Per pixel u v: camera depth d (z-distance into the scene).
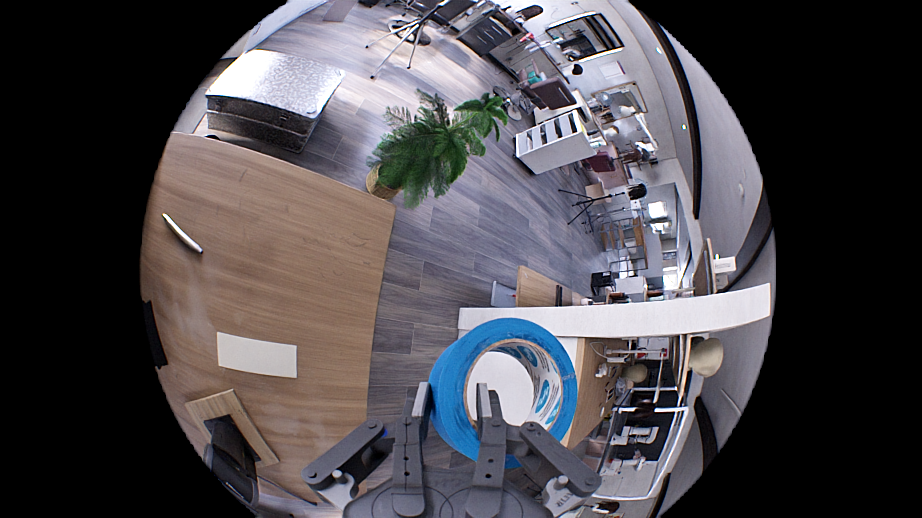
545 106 2.413
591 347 1.120
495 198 2.161
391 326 1.370
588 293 3.658
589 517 2.012
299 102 0.738
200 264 0.199
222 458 0.087
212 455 0.070
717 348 0.571
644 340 3.475
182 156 0.137
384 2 1.392
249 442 0.191
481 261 1.940
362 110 1.325
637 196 2.498
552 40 2.063
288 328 0.298
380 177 1.163
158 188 0.094
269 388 0.256
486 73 2.464
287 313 0.300
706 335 2.439
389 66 1.477
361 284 0.390
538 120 2.954
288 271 0.308
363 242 0.399
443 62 1.931
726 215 1.303
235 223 0.247
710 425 0.975
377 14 1.351
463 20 1.978
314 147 1.112
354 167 1.289
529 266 2.421
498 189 2.212
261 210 0.279
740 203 0.813
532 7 1.375
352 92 1.266
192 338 0.171
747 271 0.845
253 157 0.261
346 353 0.356
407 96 1.589
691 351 0.720
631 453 2.460
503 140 2.413
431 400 0.153
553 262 2.815
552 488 0.069
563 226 3.173
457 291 1.739
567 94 1.986
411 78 1.628
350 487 0.068
